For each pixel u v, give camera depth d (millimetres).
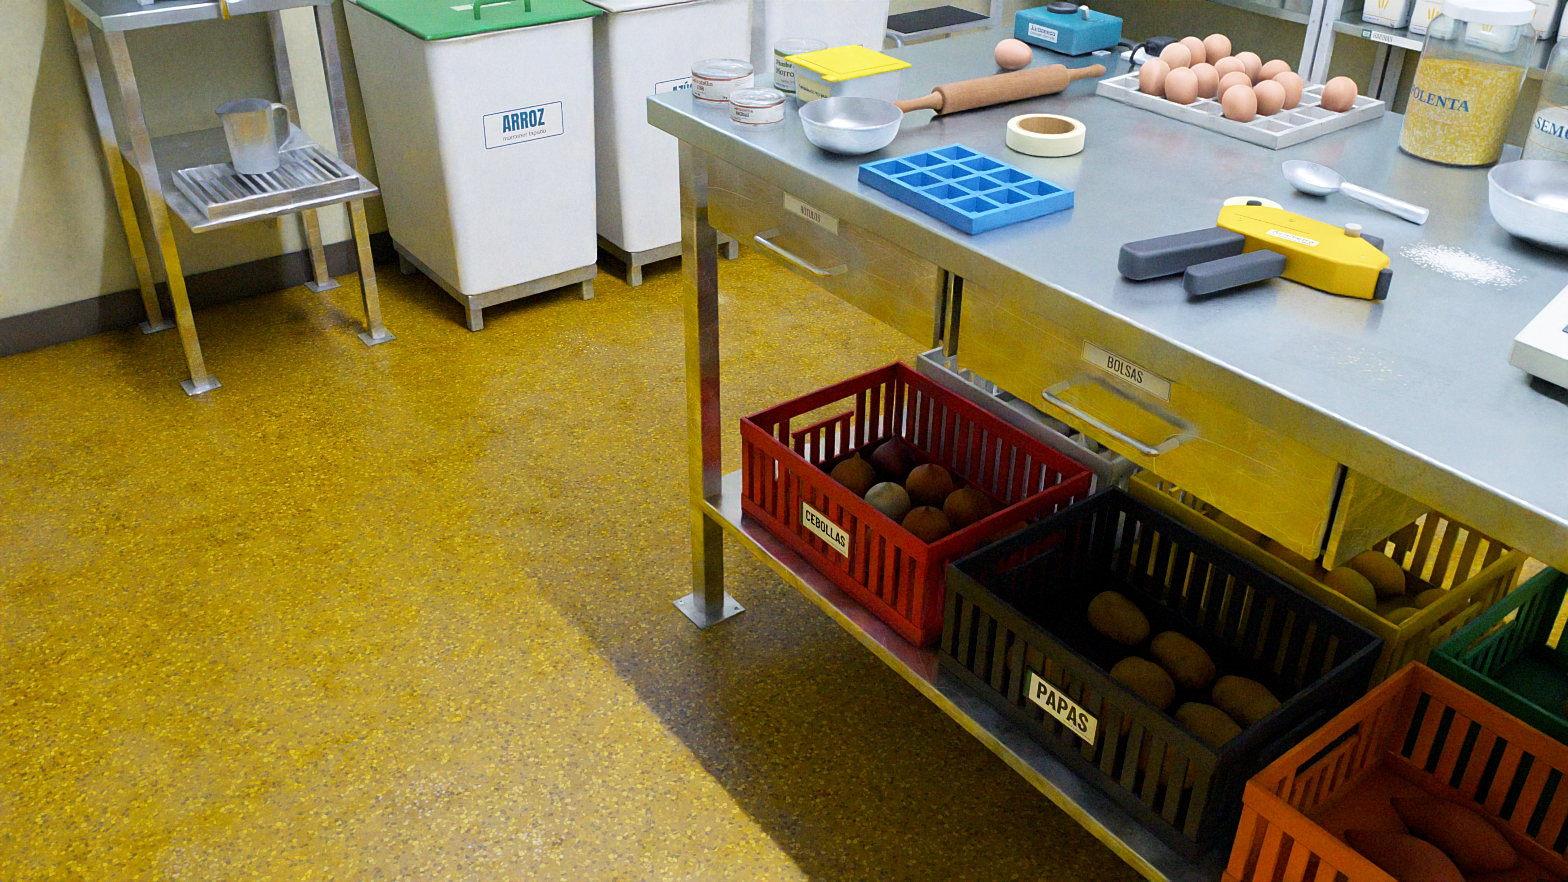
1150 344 1213
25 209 2902
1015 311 1374
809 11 3291
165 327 3127
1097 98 1830
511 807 1860
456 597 2267
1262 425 1163
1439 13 3242
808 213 1619
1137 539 1952
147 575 2307
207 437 2708
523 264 3114
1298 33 3953
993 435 2020
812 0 3281
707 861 1783
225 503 2503
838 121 1673
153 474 2585
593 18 3045
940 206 1424
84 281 3038
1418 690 1537
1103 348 1289
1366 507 1158
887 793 1893
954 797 1888
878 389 2153
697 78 1777
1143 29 4400
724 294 3339
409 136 3010
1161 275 1301
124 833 1810
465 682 2082
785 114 1748
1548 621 1757
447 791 1884
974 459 2075
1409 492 1042
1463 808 1469
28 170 2874
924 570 1732
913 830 1834
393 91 2998
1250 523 1207
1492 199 1396
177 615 2214
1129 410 1286
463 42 2779
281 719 2005
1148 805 1511
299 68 3131
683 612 2235
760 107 1684
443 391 2887
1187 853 1482
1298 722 1672
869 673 2114
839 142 1576
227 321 3168
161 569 2323
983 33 2131
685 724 2008
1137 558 1848
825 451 2140
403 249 3346
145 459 2632
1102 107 1795
